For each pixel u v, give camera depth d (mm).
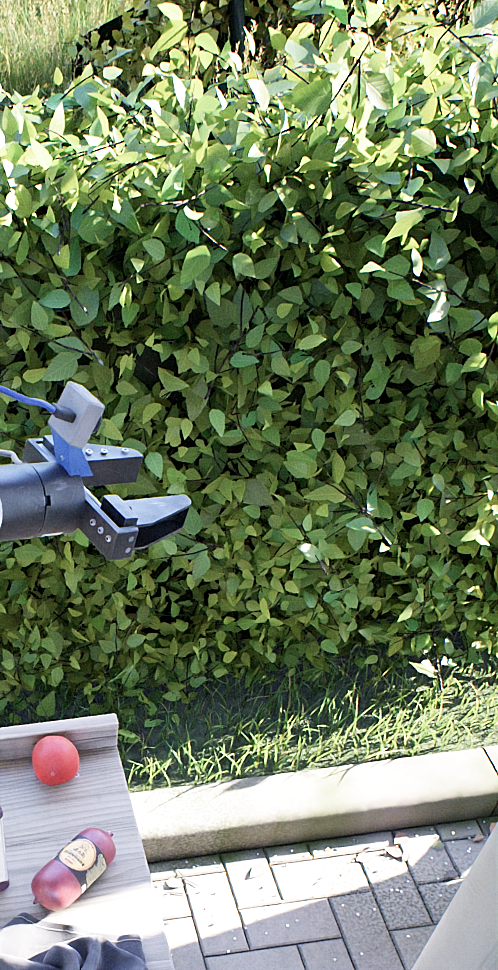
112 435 1814
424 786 2176
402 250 1654
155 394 1870
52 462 780
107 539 758
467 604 2415
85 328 1736
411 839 2209
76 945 1101
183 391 1810
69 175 1529
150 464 1856
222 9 4150
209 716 2264
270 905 2120
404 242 1643
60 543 2100
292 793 2175
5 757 1279
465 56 1800
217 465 1959
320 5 1784
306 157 1612
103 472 844
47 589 2184
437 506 2083
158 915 1132
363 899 2116
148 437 1902
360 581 2095
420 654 2343
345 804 2156
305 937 2062
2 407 1806
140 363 1818
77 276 1667
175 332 1757
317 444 1882
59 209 1613
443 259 1648
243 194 1622
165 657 2280
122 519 758
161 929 1120
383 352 1806
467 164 1624
